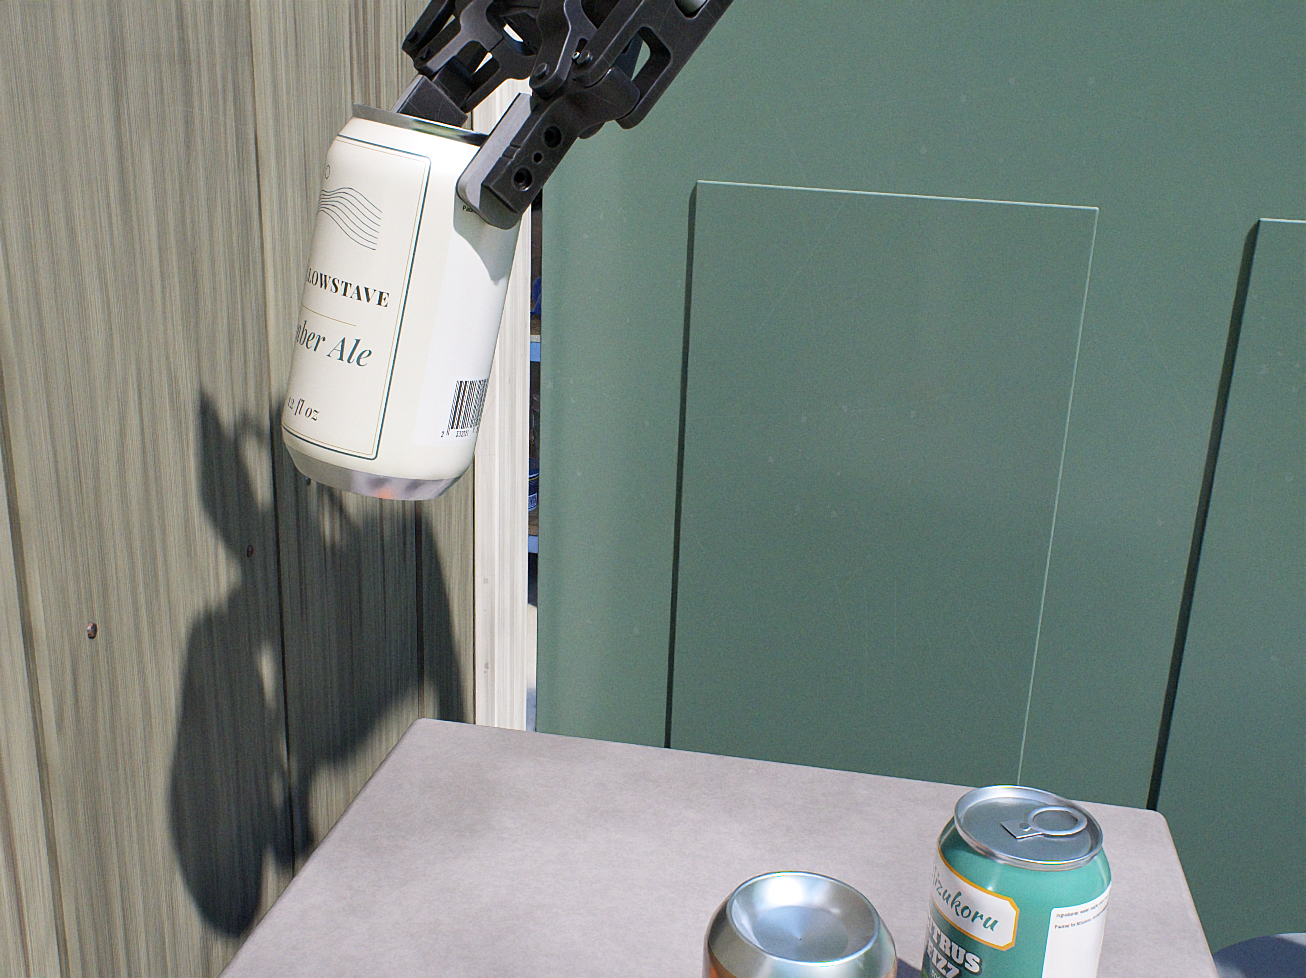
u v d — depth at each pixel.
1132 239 0.925
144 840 0.594
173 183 0.567
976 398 0.989
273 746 0.716
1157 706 1.009
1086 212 0.927
